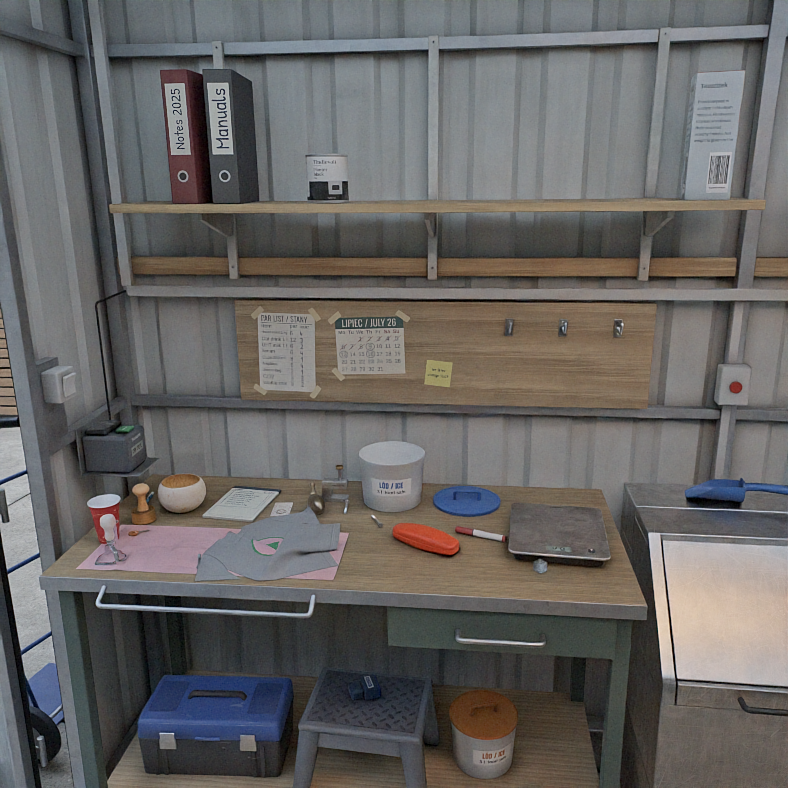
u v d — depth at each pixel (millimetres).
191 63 2085
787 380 2151
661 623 1788
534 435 2261
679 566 1846
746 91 1958
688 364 2152
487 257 2121
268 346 2208
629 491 2139
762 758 1748
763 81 1897
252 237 2196
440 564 1803
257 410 2335
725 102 1714
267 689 2175
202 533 1970
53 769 2392
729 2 1893
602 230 2090
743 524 1933
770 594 1799
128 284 2196
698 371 2155
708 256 2065
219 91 1793
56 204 2009
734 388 2057
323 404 2273
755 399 2160
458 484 2271
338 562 1814
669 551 1865
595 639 1674
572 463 2290
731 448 2166
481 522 2020
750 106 1966
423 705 2050
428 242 2086
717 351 2149
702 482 2262
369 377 2202
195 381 2331
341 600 1704
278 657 2595
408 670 2540
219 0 2018
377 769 2120
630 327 2080
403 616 1711
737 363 2096
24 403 1821
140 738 2077
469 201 1908
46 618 3204
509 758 2101
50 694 2724
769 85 1897
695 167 1765
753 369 2137
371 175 2100
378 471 2050
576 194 2056
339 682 2142
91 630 2210
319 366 2209
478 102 2018
